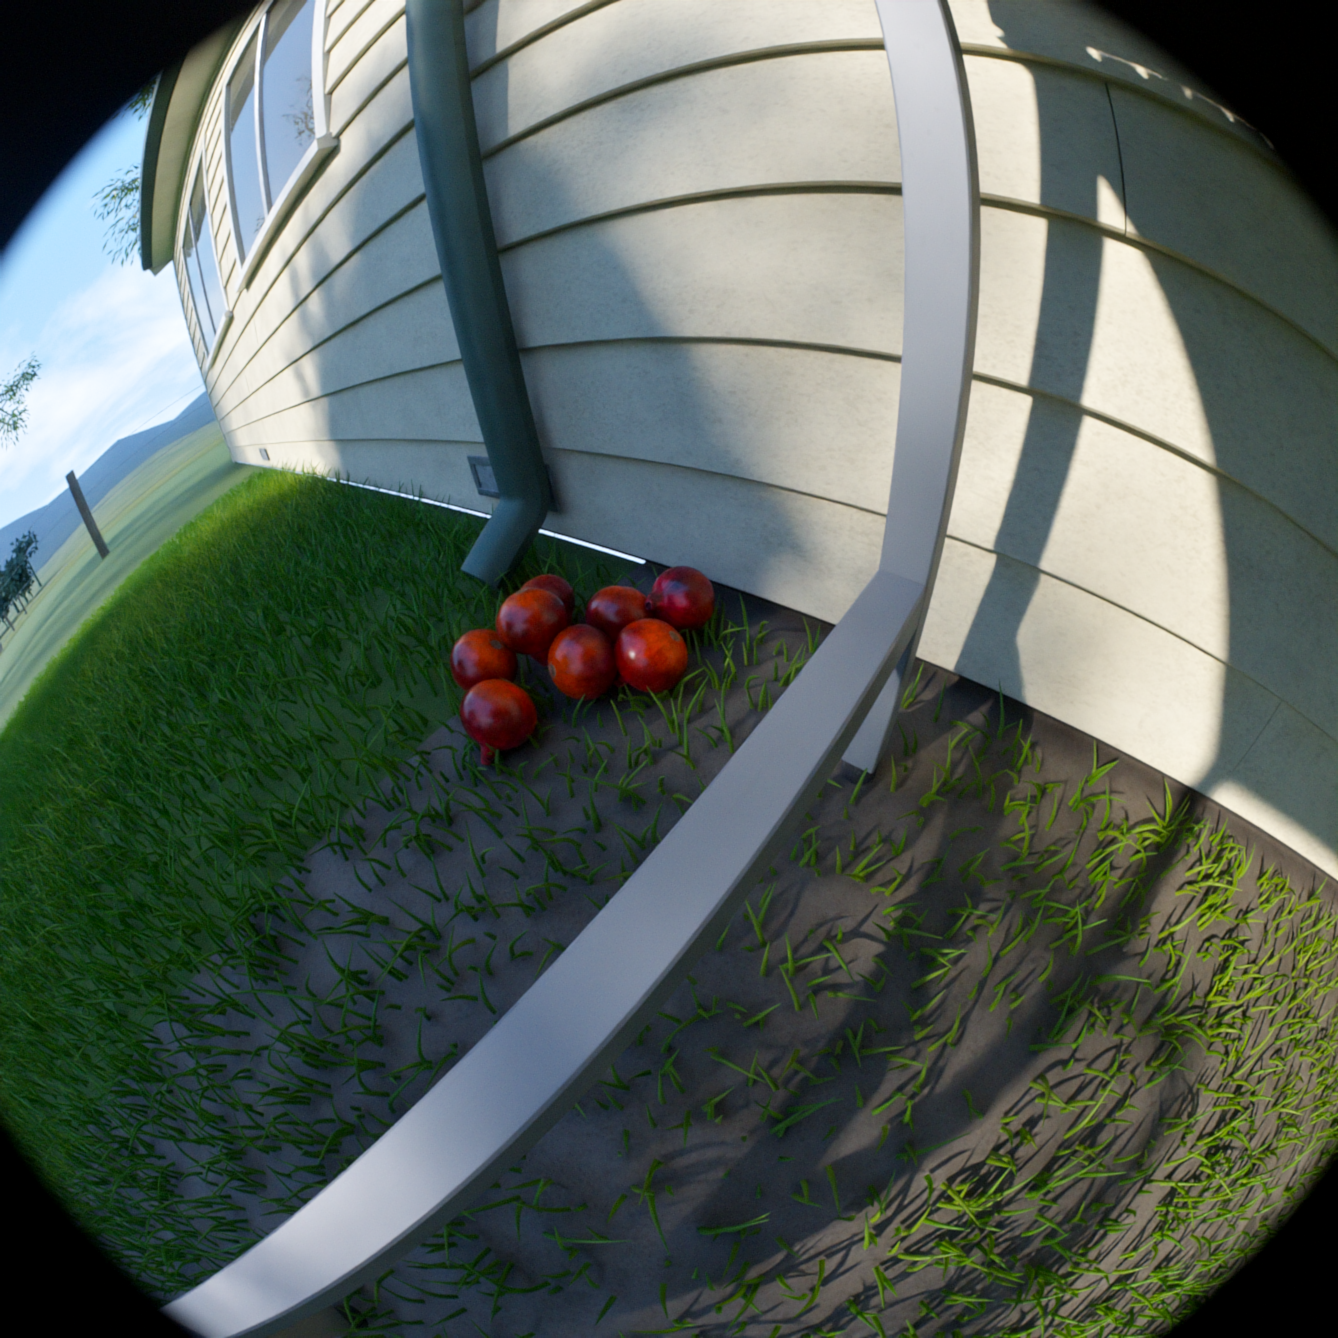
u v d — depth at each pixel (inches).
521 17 5.70
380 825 17.81
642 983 5.76
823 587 21.01
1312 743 7.83
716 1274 6.78
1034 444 11.81
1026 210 6.89
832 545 19.55
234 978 12.70
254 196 22.44
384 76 8.84
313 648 25.03
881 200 9.25
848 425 15.57
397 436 35.33
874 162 8.11
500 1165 4.38
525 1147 4.78
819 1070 10.94
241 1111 8.79
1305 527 5.56
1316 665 6.82
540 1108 4.62
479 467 30.71
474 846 16.98
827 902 14.46
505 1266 6.79
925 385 7.81
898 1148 8.85
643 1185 9.00
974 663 18.19
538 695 20.96
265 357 46.30
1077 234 6.41
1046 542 13.29
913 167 4.67
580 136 11.39
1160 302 5.98
